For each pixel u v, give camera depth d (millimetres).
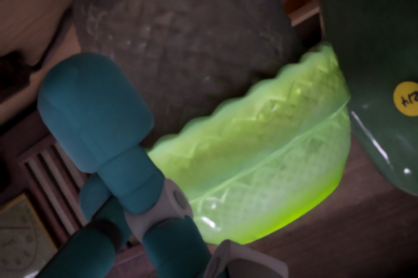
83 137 153
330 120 277
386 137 365
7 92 375
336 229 811
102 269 175
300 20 561
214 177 259
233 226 276
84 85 151
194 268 153
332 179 285
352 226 799
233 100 253
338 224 808
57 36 395
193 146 257
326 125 275
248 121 255
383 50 341
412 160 359
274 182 266
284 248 858
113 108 154
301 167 268
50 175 614
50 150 601
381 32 342
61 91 150
